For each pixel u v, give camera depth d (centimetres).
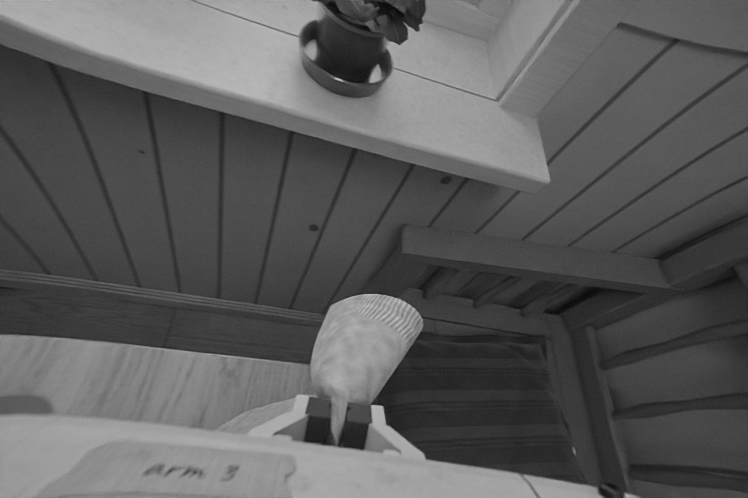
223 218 80.7
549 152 62.6
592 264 76.5
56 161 68.8
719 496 73.9
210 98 41.6
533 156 51.6
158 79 40.0
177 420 39.8
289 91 43.7
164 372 41.3
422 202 73.9
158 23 42.3
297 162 66.3
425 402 70.0
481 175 49.7
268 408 32.8
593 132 59.1
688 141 60.2
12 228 86.8
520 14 52.7
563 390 90.7
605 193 70.3
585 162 64.2
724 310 75.8
